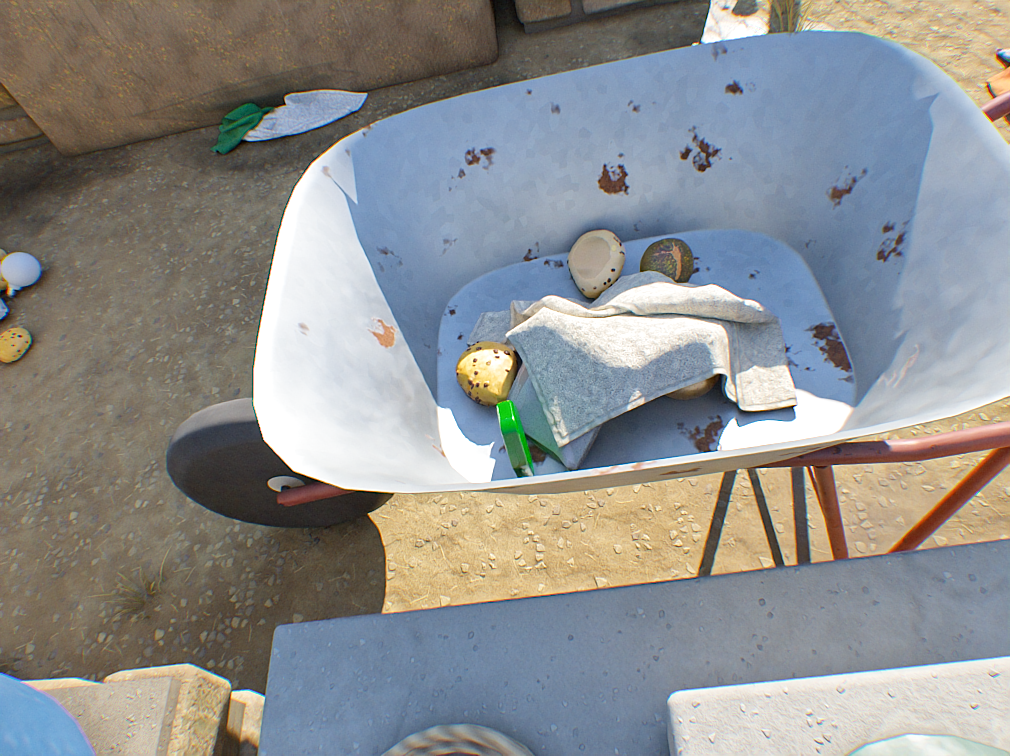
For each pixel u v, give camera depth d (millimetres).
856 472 1154
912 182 799
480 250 1049
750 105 927
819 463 807
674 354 814
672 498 1191
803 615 632
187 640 1215
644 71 916
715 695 459
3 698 688
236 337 1631
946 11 1816
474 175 993
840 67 868
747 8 2002
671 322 847
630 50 1994
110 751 773
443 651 677
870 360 824
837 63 868
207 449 1018
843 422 813
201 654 1195
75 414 1590
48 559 1372
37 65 2014
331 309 851
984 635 594
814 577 649
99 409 1584
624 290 916
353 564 1237
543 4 2068
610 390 815
